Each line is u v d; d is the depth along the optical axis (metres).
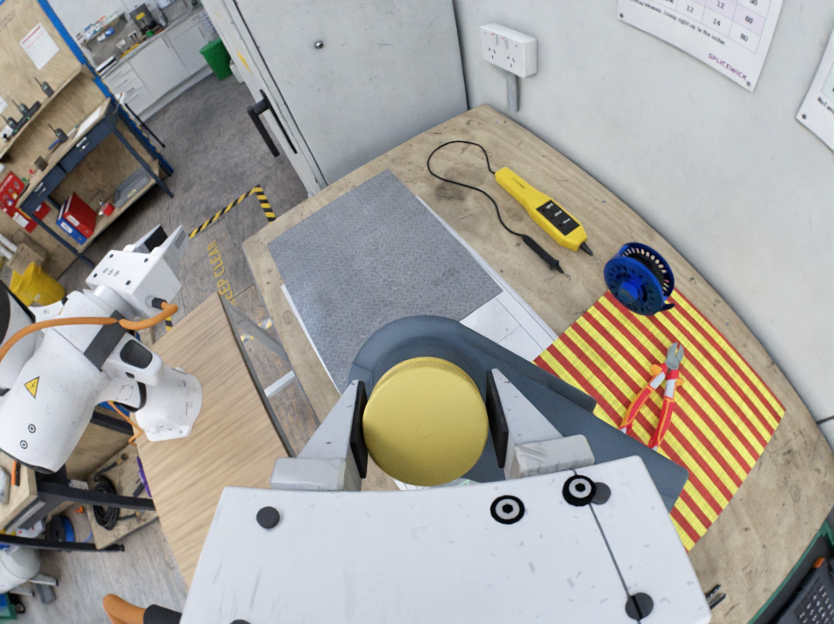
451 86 0.775
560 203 0.604
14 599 1.076
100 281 0.302
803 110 0.201
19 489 0.571
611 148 0.543
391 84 0.698
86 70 1.525
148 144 2.326
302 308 0.605
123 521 1.158
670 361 0.425
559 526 0.070
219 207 2.218
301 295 0.617
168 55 3.138
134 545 1.283
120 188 2.346
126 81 3.027
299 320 0.598
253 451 0.710
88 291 0.535
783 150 0.256
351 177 0.731
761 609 0.248
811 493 0.286
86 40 2.537
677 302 0.480
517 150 0.681
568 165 0.641
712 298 0.470
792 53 0.174
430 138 0.743
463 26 0.650
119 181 2.366
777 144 0.260
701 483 0.360
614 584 0.054
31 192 1.596
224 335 0.859
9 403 0.185
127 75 2.982
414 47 0.651
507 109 0.737
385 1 0.540
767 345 0.414
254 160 2.377
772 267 0.353
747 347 0.421
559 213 0.566
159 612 0.062
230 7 0.417
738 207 0.368
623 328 0.484
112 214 2.239
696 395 0.414
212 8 0.582
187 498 0.681
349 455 0.113
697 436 0.390
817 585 0.213
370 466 0.472
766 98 0.240
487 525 0.073
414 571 0.065
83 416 0.243
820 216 0.245
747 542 0.298
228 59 3.281
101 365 0.252
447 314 0.549
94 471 1.297
